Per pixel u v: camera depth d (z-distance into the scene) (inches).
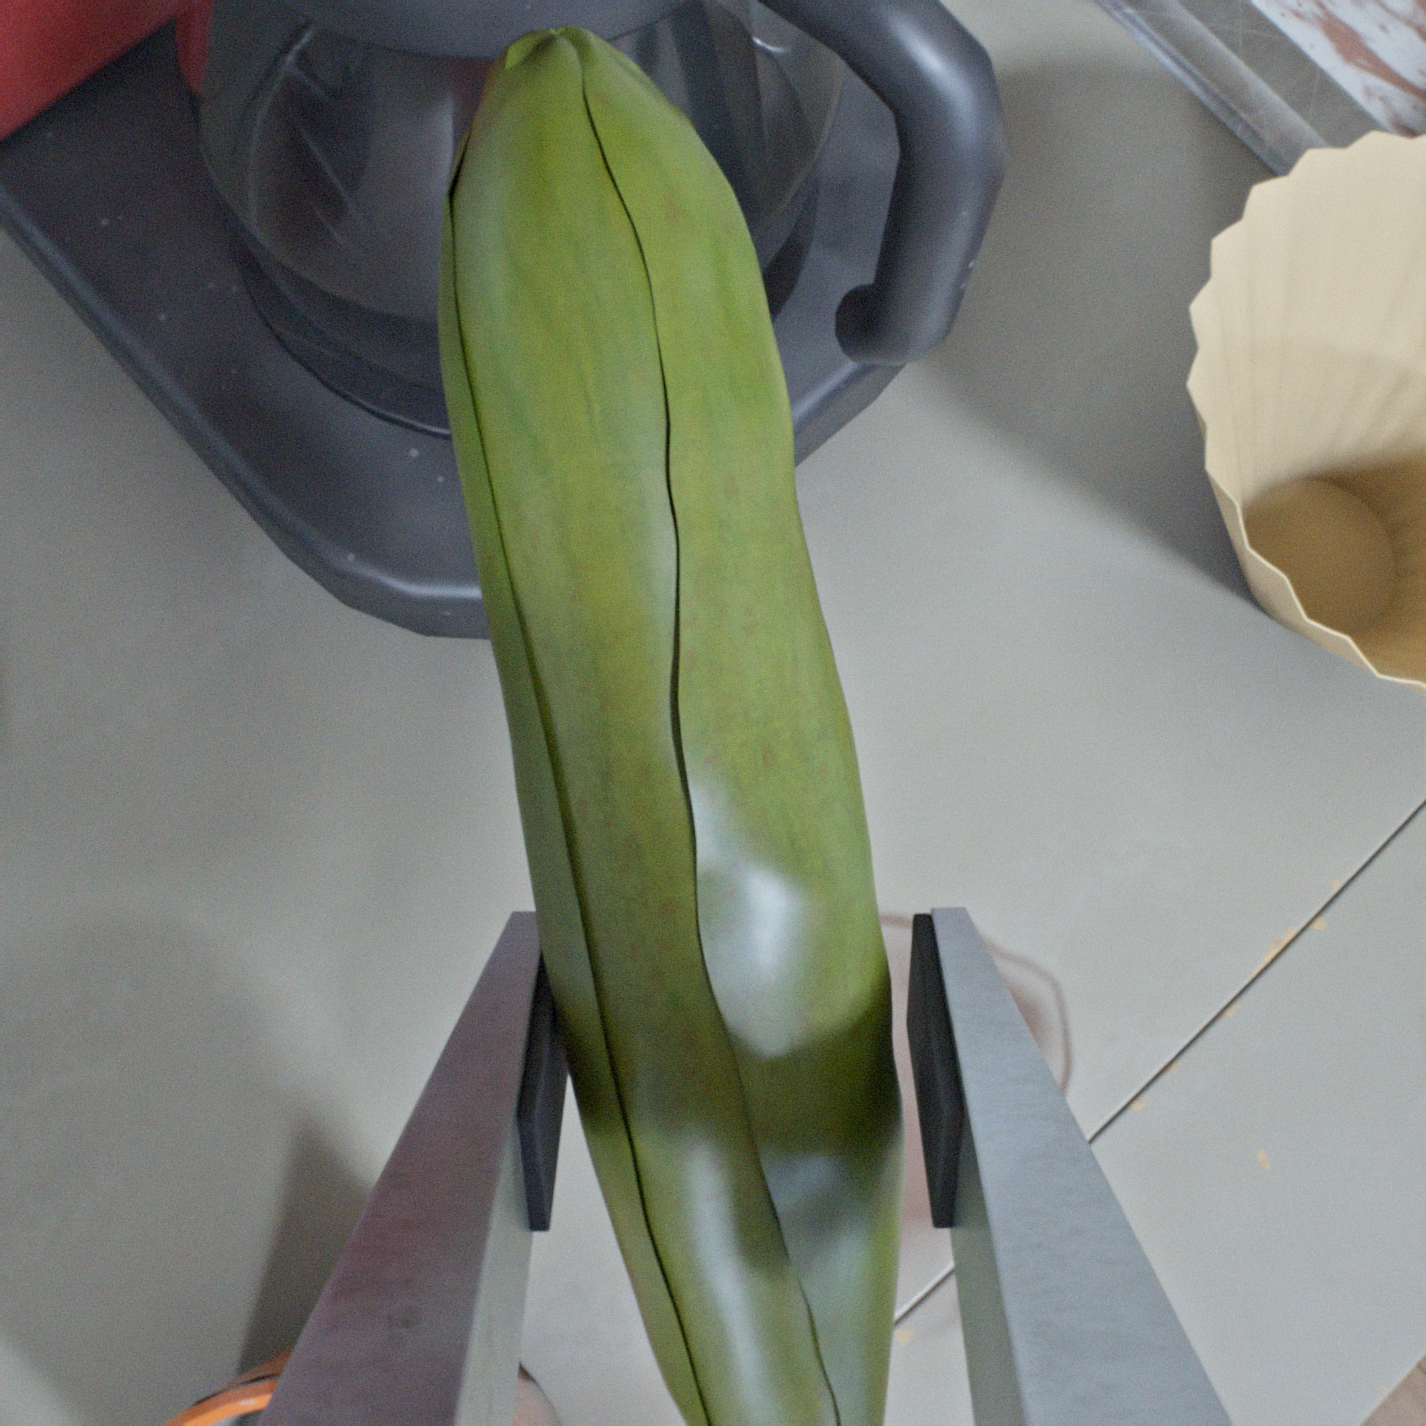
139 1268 12.72
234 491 13.63
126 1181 12.89
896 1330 13.02
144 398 14.70
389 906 13.65
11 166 13.59
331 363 13.12
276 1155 13.05
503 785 13.99
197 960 13.41
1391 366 14.16
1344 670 14.80
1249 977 13.99
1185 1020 13.85
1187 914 14.10
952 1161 5.96
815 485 14.91
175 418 13.42
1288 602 11.80
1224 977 13.97
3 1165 12.85
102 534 14.33
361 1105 13.20
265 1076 13.21
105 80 13.87
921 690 14.47
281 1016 13.35
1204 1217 13.41
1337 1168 13.59
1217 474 12.17
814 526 14.80
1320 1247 13.40
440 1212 5.29
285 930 13.54
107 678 13.99
